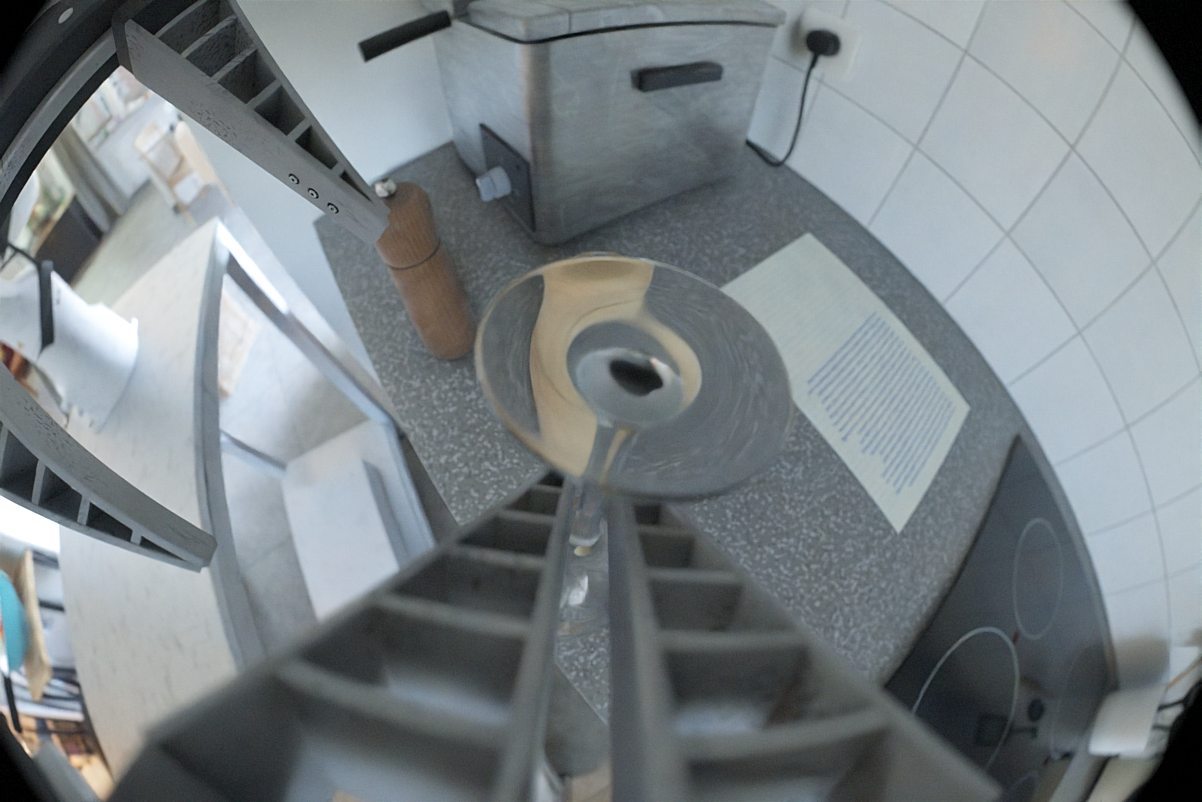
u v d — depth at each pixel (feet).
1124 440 0.624
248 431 4.216
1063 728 0.508
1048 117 0.479
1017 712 0.645
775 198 1.546
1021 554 0.906
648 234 1.418
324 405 4.374
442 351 1.151
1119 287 0.502
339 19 0.903
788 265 1.380
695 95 1.050
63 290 0.645
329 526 3.043
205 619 0.760
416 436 1.109
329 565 2.911
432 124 1.594
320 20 0.856
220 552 0.917
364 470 3.250
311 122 0.235
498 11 0.664
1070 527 0.933
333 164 0.265
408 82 1.337
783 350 1.231
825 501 1.042
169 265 1.336
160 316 1.200
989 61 0.550
